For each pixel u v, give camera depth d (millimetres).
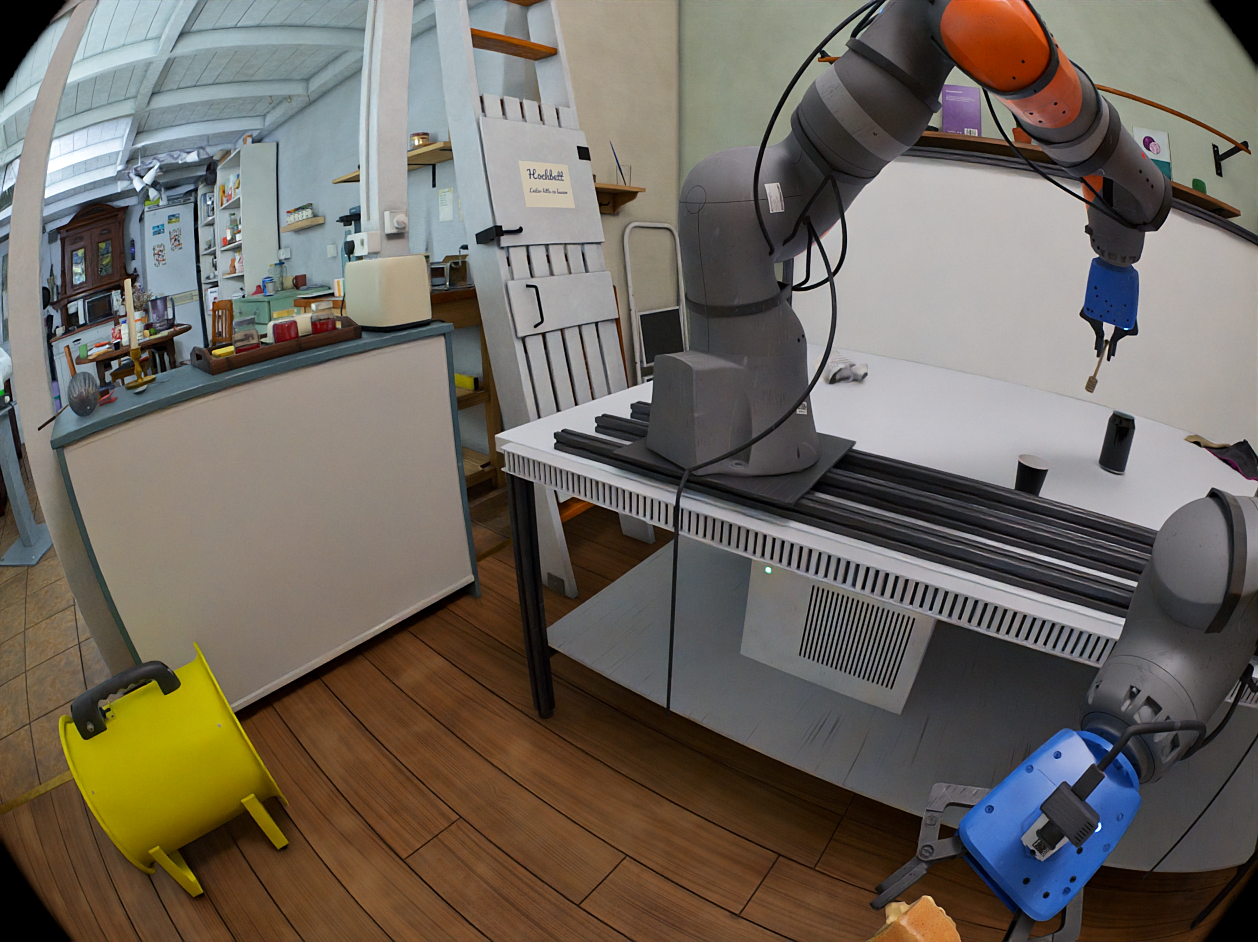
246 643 1129
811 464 803
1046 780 242
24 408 782
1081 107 403
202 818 679
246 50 1775
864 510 691
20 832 381
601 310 1814
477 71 1923
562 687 1403
